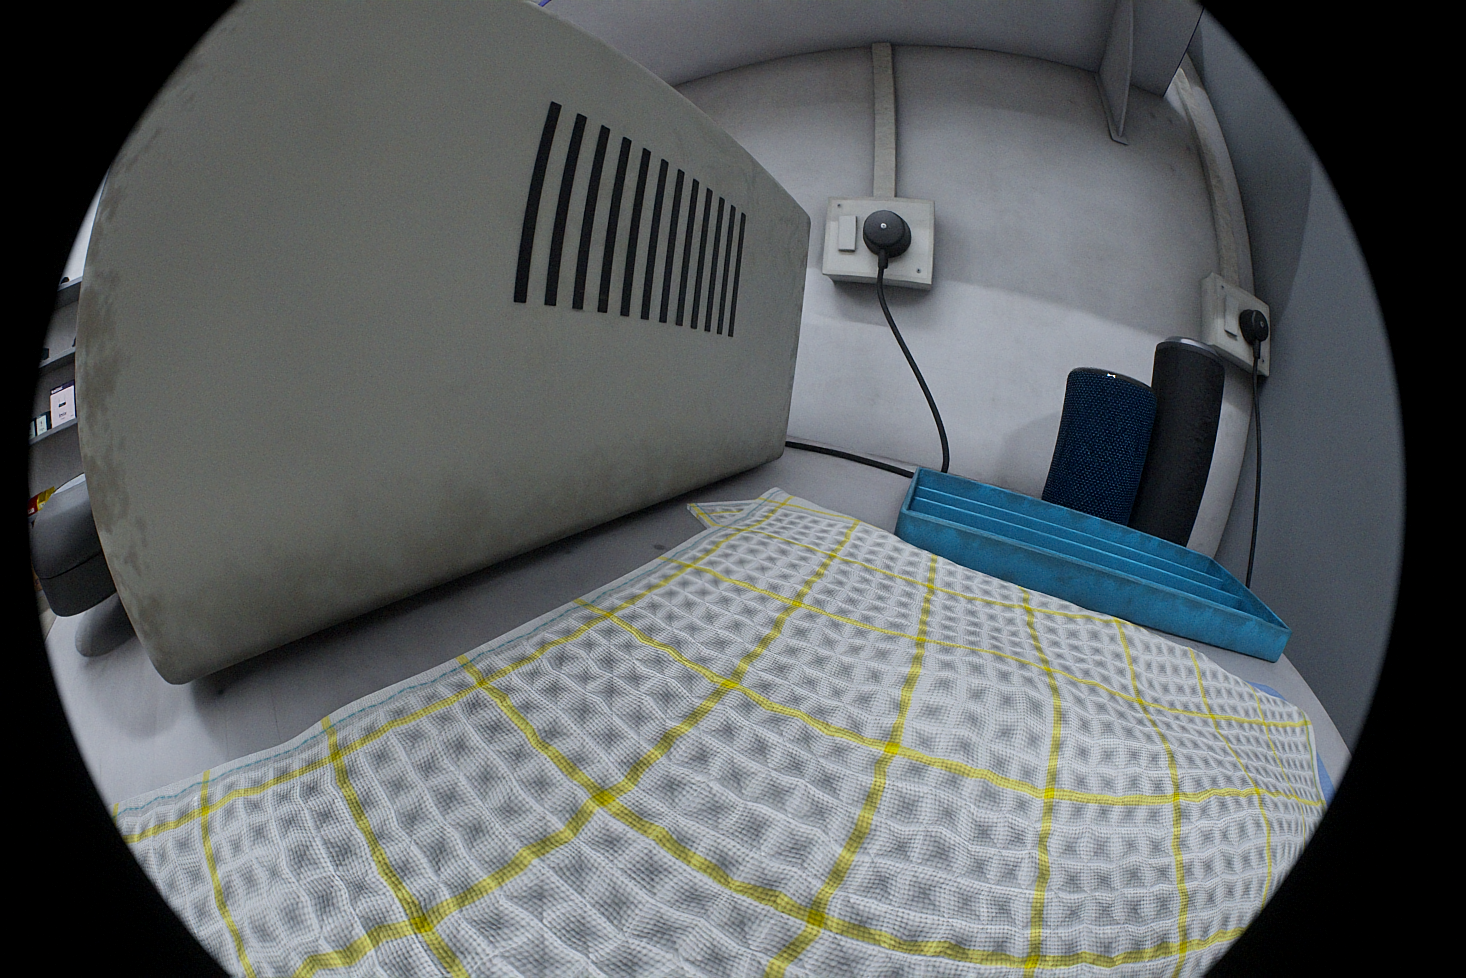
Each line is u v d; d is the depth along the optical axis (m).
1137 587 0.106
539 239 0.093
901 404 0.394
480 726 0.058
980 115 0.238
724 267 0.174
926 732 0.063
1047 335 0.288
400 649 0.078
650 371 0.153
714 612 0.108
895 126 0.292
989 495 0.244
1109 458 0.193
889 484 0.298
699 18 0.247
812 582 0.124
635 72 0.088
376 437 0.072
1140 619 0.105
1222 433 0.174
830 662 0.088
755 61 0.338
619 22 0.247
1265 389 0.108
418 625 0.089
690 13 0.237
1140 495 0.197
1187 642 0.085
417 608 0.095
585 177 0.096
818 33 0.255
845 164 0.346
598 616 0.100
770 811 0.051
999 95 0.211
